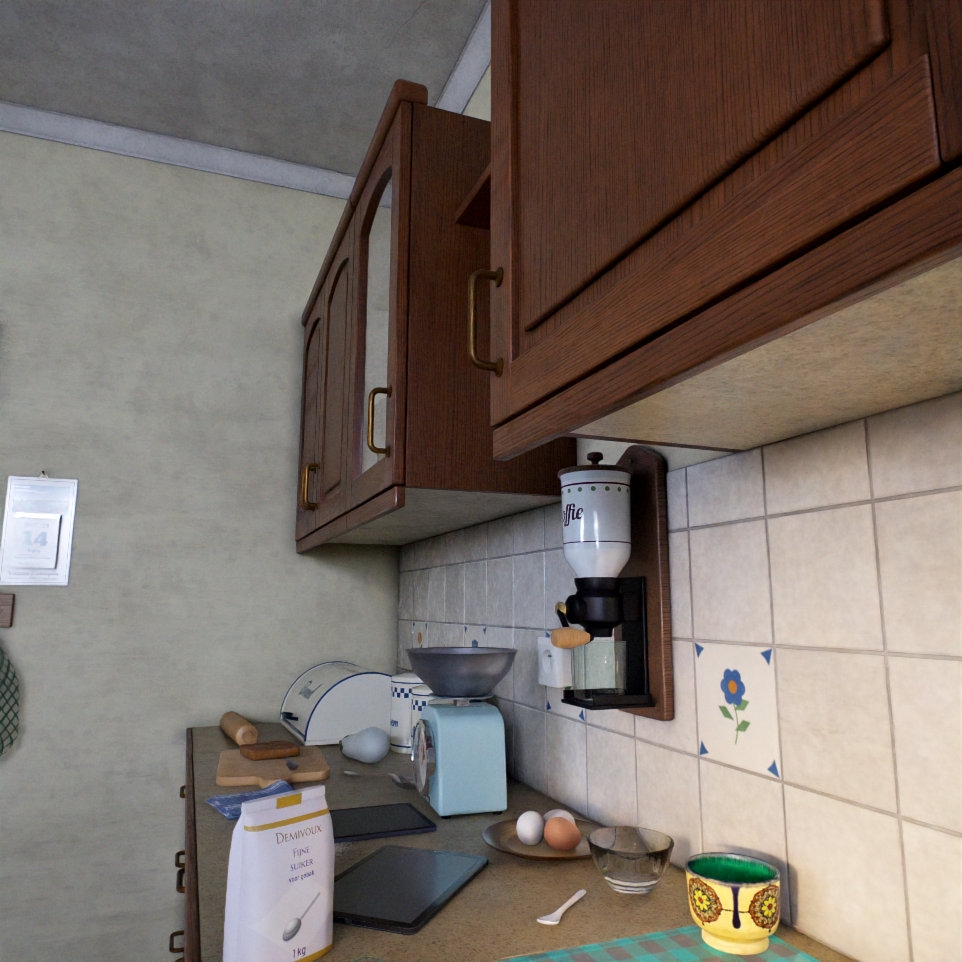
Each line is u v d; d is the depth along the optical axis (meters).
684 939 0.783
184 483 2.235
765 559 0.884
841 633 0.775
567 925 0.820
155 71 2.042
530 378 0.731
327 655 2.310
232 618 2.225
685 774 0.997
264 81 2.080
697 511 1.009
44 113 2.206
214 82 2.084
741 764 0.900
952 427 0.675
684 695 1.010
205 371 2.307
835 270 0.389
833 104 0.406
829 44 0.400
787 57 0.430
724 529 0.956
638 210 0.570
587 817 1.229
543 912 0.854
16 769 1.972
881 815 0.718
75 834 1.998
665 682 1.027
